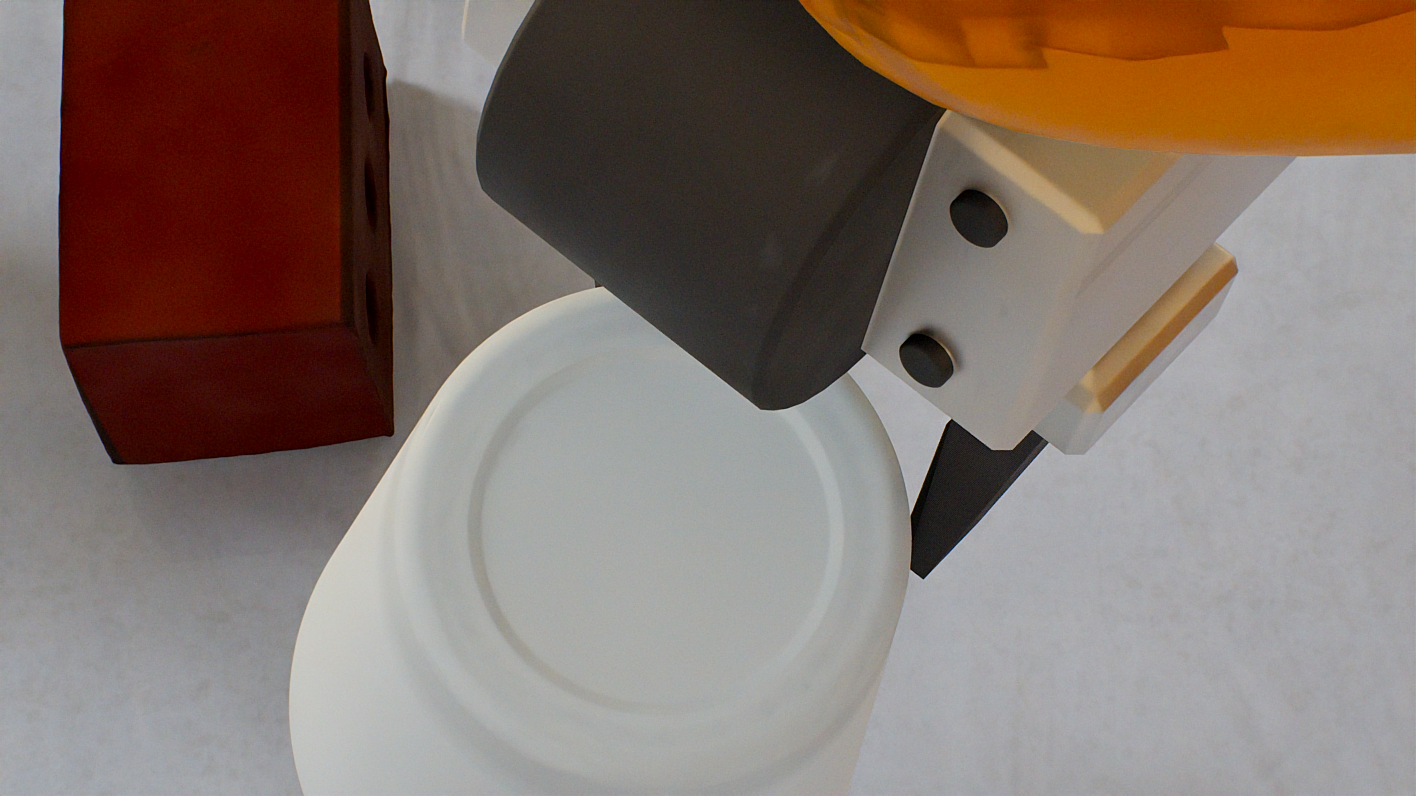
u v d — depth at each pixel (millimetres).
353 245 584
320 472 624
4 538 621
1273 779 596
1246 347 627
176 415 606
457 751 411
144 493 623
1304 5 238
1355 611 607
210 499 623
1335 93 248
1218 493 616
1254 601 608
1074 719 601
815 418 401
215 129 593
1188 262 377
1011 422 358
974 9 243
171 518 621
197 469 625
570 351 400
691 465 399
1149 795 595
